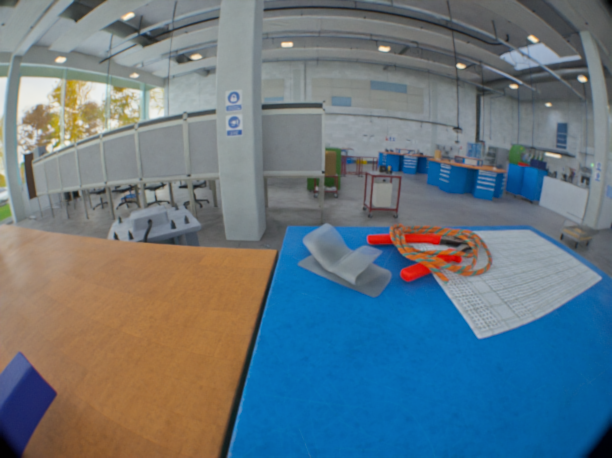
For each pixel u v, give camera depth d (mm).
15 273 242
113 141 2997
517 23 2678
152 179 3201
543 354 110
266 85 11965
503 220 3352
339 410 124
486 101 11205
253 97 2223
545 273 232
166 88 11987
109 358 174
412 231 406
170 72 9196
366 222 3363
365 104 12114
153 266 398
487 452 54
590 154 5082
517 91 9339
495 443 58
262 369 162
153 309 280
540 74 5208
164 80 11780
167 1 4152
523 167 5057
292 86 11982
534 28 2367
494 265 288
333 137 12916
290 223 3343
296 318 226
